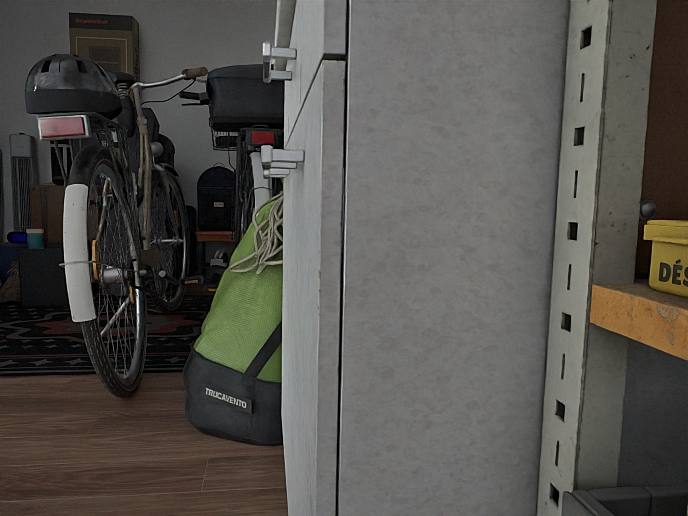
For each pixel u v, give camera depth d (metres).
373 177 0.378
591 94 0.350
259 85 1.739
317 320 0.388
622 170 0.346
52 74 1.289
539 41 0.383
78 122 1.249
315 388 0.400
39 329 2.302
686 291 0.304
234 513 1.017
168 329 2.350
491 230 0.394
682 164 0.387
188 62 3.651
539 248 0.401
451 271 0.393
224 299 1.331
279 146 1.937
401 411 0.400
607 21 0.334
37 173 3.601
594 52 0.347
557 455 0.390
